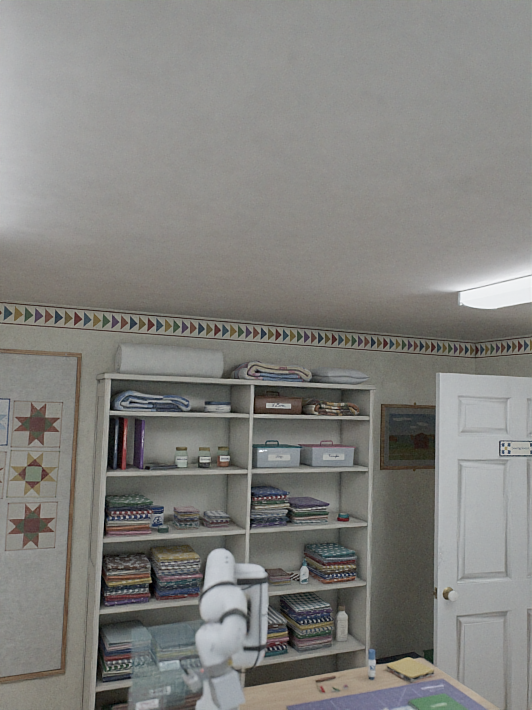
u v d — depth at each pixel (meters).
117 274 2.363
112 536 2.916
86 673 2.985
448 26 0.764
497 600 3.114
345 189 1.353
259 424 3.579
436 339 4.173
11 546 3.001
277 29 0.780
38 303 3.144
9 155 1.218
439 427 3.068
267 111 1.001
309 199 1.427
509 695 3.109
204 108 0.997
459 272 2.147
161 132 1.092
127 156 1.205
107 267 2.241
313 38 0.797
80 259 2.123
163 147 1.157
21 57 0.863
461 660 3.032
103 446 2.889
